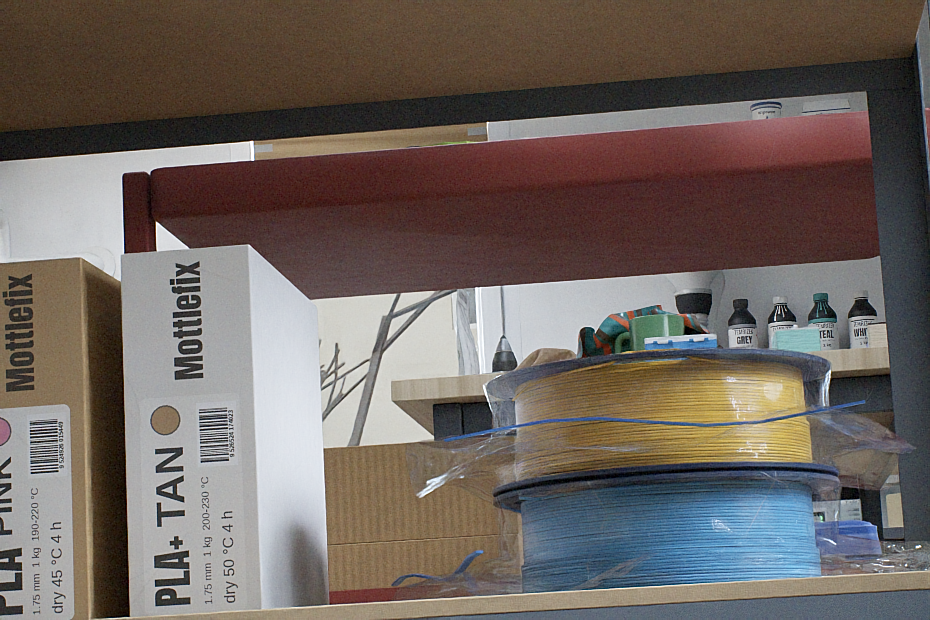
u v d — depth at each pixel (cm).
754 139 165.3
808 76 158.0
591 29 146.9
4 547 126.5
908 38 152.8
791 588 108.9
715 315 705.6
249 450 125.7
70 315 128.1
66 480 126.6
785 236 188.6
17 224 737.4
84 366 127.7
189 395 126.6
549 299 712.6
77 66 149.1
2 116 160.2
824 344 685.0
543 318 711.8
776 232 186.8
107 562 129.2
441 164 167.8
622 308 709.4
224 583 124.7
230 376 126.5
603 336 338.5
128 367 127.3
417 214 172.9
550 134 721.2
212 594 124.6
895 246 155.6
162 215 169.9
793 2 143.5
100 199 735.4
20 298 128.7
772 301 704.2
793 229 186.0
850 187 171.6
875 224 185.7
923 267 155.1
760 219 181.4
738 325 689.4
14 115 160.1
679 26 147.2
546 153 167.0
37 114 160.1
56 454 126.9
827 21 147.9
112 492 131.2
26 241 736.0
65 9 137.2
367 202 168.4
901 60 157.4
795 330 317.0
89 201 735.7
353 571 172.3
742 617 108.9
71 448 126.9
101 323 131.6
